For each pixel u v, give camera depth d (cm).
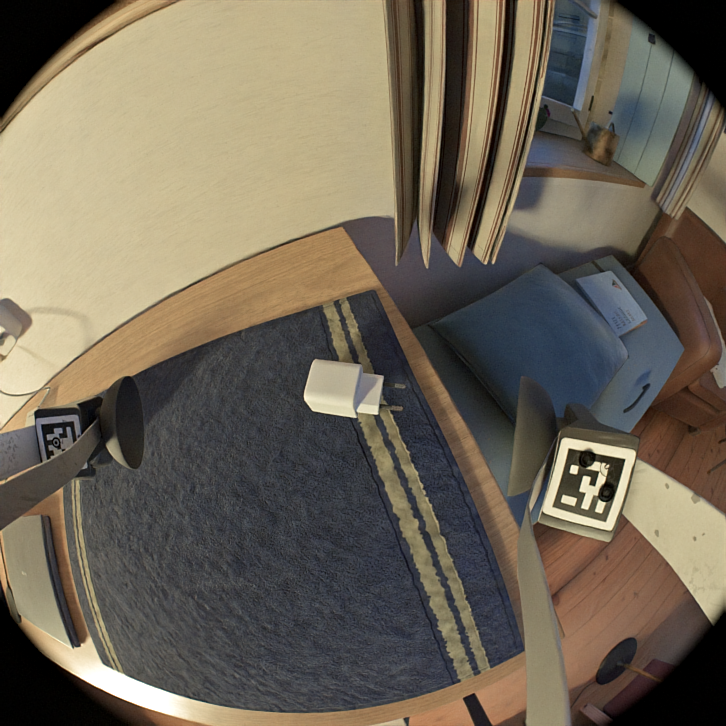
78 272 23.1
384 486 20.0
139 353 28.7
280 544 17.9
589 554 62.2
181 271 34.4
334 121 25.7
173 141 19.0
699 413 59.0
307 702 9.5
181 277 35.3
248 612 14.6
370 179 35.5
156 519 18.3
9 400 24.2
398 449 21.4
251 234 35.6
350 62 18.8
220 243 34.3
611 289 59.1
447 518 18.4
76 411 5.2
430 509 18.8
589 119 54.7
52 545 13.5
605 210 61.8
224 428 23.0
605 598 49.2
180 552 16.9
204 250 33.8
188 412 23.9
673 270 60.7
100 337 33.7
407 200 24.9
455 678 10.5
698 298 47.1
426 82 14.1
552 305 45.0
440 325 49.3
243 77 16.4
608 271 63.0
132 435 9.2
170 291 36.1
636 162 46.0
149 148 17.8
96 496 18.7
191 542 17.5
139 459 8.8
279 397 24.2
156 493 19.7
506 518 18.0
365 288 30.5
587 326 42.0
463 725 28.7
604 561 58.5
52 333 25.8
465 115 15.8
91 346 33.6
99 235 21.9
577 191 50.5
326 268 32.6
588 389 37.5
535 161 40.1
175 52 9.7
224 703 8.0
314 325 27.8
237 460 21.5
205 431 22.9
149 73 10.1
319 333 27.3
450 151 20.9
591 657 33.8
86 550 14.8
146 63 8.8
